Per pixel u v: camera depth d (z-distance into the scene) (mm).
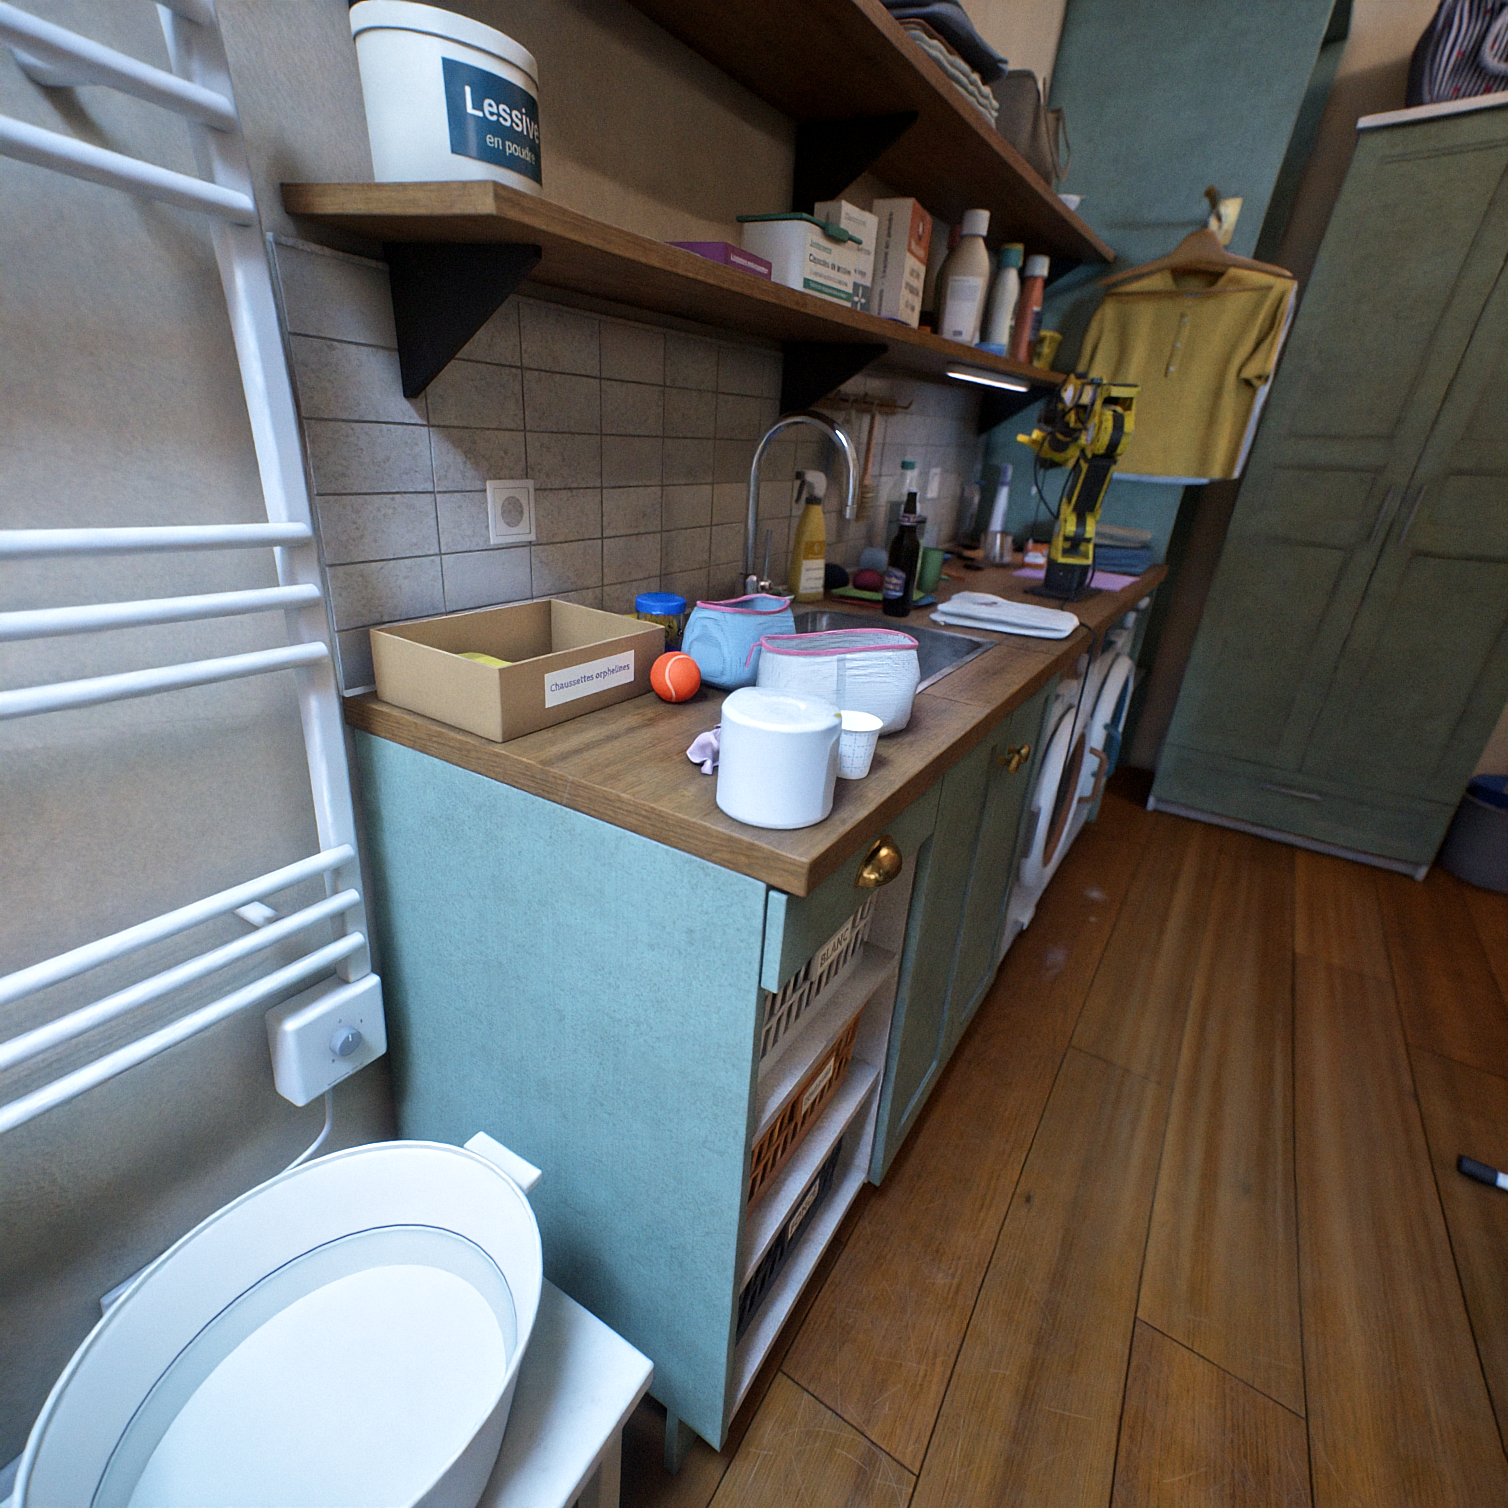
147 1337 732
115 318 746
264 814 955
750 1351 1100
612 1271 1038
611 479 1282
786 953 764
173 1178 989
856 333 1346
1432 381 2372
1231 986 2110
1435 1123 1758
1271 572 2665
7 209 686
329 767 923
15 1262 884
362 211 778
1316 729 2720
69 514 749
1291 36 2172
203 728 878
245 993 903
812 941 815
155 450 787
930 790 1042
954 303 1795
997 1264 1365
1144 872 2623
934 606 1763
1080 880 2542
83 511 756
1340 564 2576
